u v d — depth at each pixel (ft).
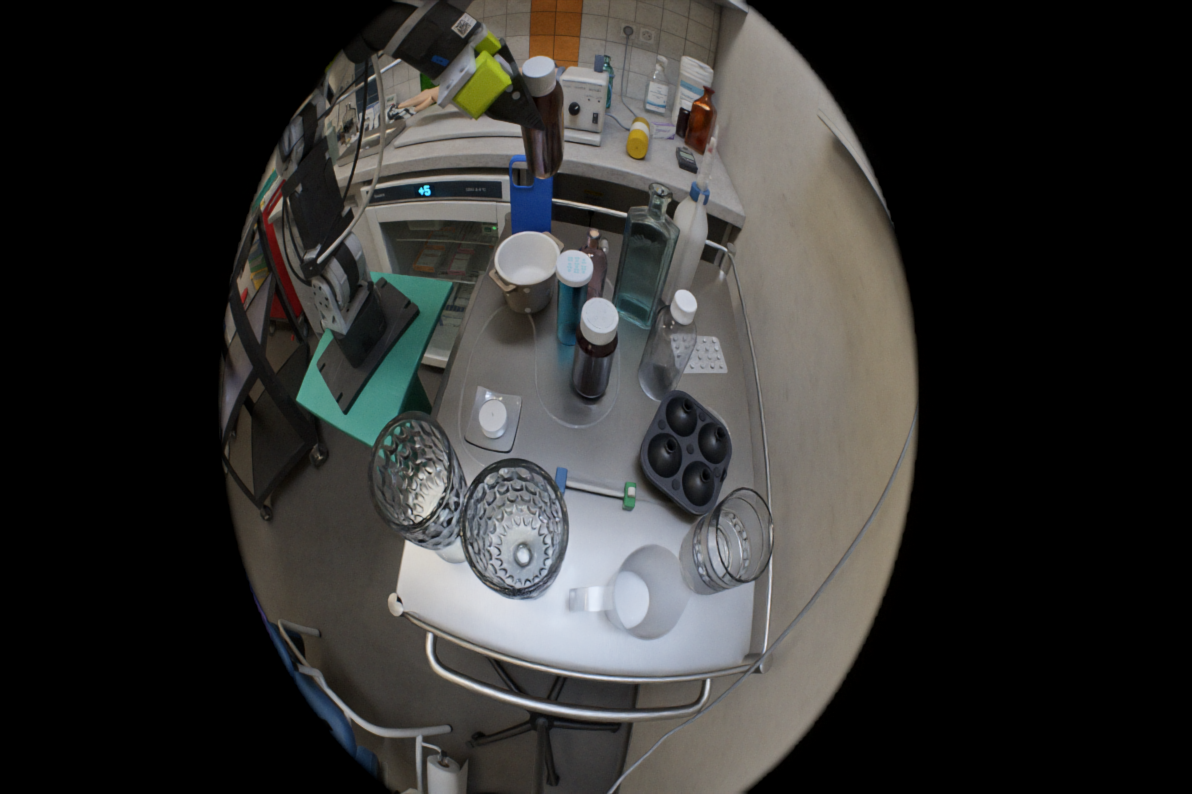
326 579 3.138
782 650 0.992
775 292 1.666
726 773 0.847
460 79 0.397
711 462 1.236
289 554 3.075
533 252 1.702
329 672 2.436
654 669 0.986
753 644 1.274
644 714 0.976
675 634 1.048
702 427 1.292
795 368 1.410
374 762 0.944
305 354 3.943
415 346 1.406
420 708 2.674
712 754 1.125
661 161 2.269
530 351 1.549
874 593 0.430
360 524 3.620
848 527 0.781
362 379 1.277
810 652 0.761
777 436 1.539
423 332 1.443
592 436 1.387
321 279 0.923
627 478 1.318
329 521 3.530
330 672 2.446
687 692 1.843
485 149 2.169
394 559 3.511
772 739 0.670
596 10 2.254
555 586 1.118
